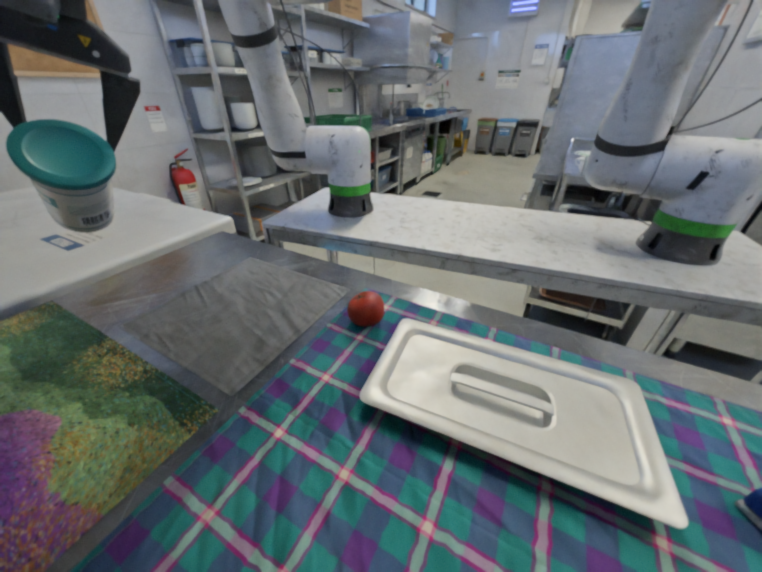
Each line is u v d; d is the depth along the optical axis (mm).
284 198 3212
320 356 469
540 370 421
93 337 510
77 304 591
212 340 501
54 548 276
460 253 749
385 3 3834
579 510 297
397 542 277
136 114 1922
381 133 3140
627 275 656
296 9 2234
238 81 2444
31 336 514
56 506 304
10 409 396
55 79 1588
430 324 531
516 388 410
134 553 272
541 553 270
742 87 1256
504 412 384
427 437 360
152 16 1866
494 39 5816
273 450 348
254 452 346
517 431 346
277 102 785
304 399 405
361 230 875
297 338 505
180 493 312
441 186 4441
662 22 519
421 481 319
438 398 384
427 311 562
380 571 261
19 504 306
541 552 270
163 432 368
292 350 482
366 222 927
